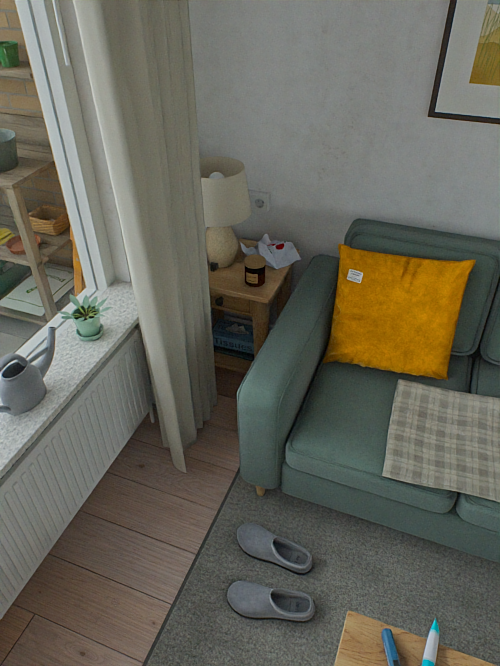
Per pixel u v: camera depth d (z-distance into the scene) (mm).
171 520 1918
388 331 1765
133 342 1897
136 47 1206
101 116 1244
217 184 1842
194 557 1811
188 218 1603
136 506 1963
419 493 1530
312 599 1642
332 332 1868
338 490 1708
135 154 1355
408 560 1787
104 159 1659
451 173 1850
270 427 1614
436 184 1891
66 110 1530
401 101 1770
